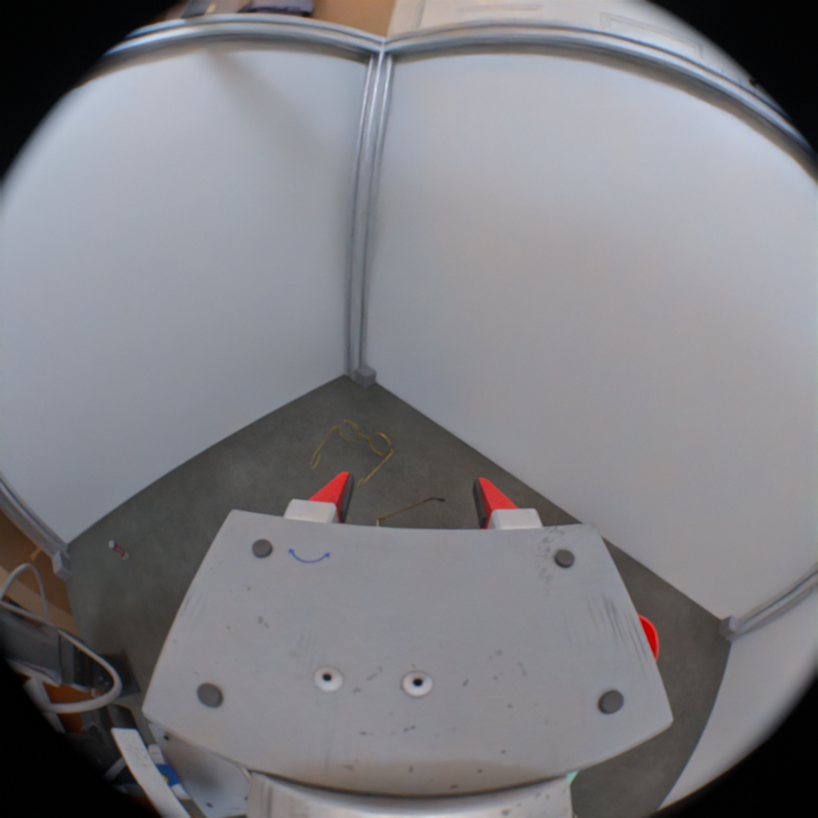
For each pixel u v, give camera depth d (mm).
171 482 479
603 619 57
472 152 350
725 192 150
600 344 384
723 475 301
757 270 168
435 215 453
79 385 270
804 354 145
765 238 136
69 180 98
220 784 75
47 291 160
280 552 75
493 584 71
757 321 196
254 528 81
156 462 460
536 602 65
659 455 379
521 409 531
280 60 199
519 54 192
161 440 454
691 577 384
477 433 629
